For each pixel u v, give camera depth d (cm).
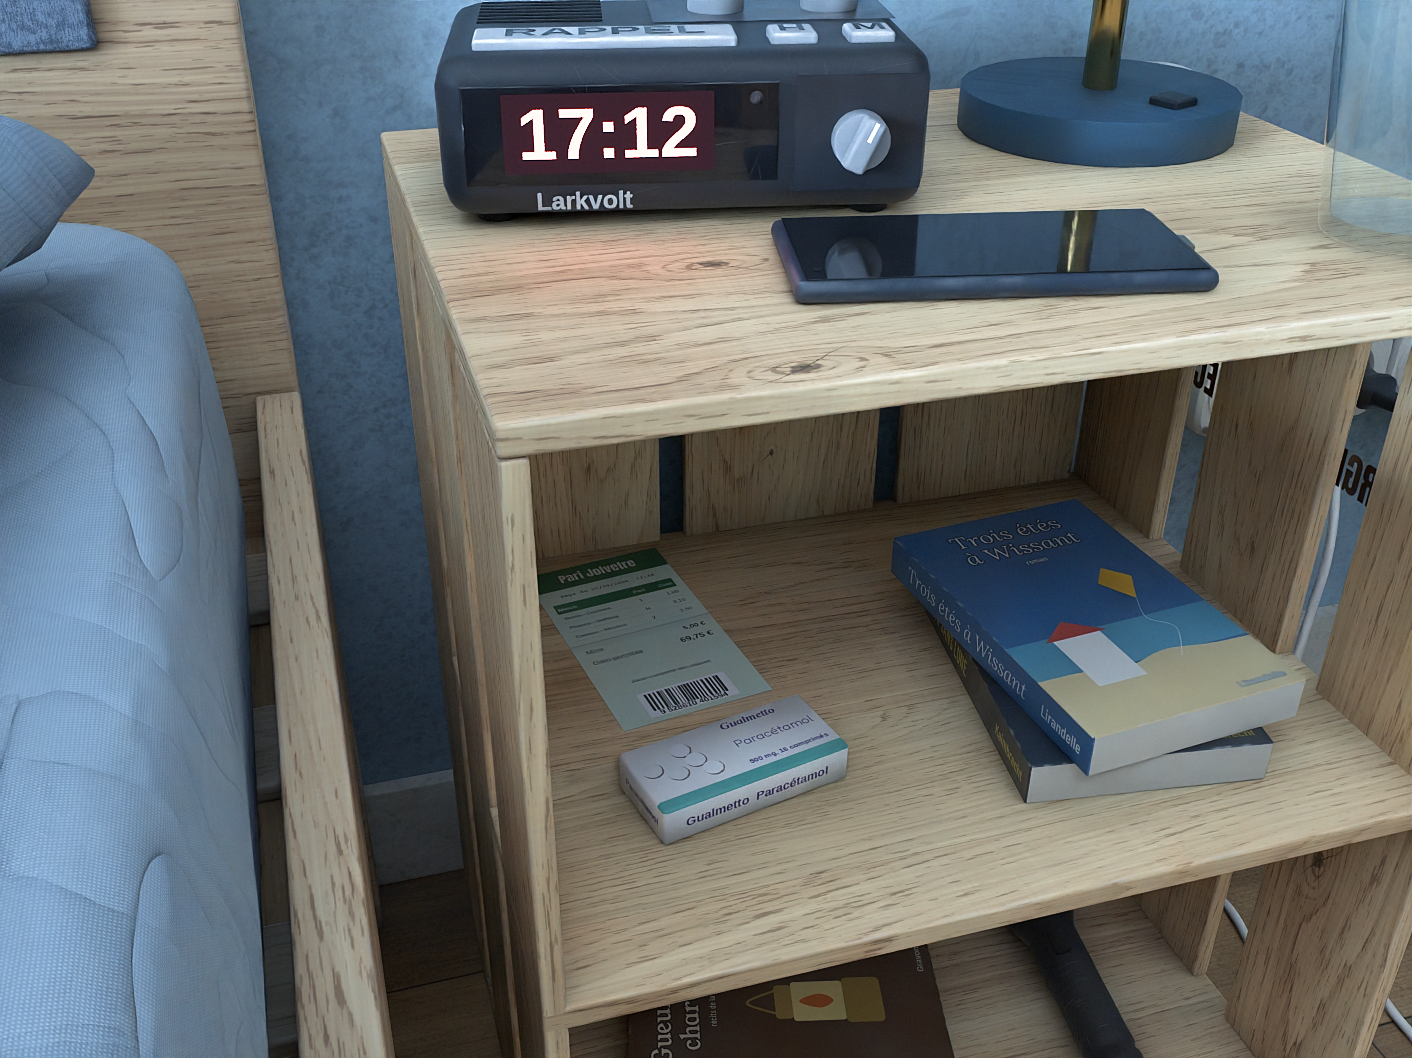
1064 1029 82.2
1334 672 69.0
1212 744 63.5
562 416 41.2
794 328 46.8
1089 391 87.0
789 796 63.5
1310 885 73.2
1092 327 46.8
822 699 70.0
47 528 37.9
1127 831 61.9
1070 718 61.9
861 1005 80.9
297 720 48.2
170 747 32.4
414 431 75.5
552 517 80.3
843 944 56.4
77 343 48.8
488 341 45.9
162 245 65.7
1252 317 47.6
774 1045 78.6
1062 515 76.8
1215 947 89.1
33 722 30.8
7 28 58.9
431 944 89.4
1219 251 53.2
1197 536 78.3
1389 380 88.7
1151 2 79.3
